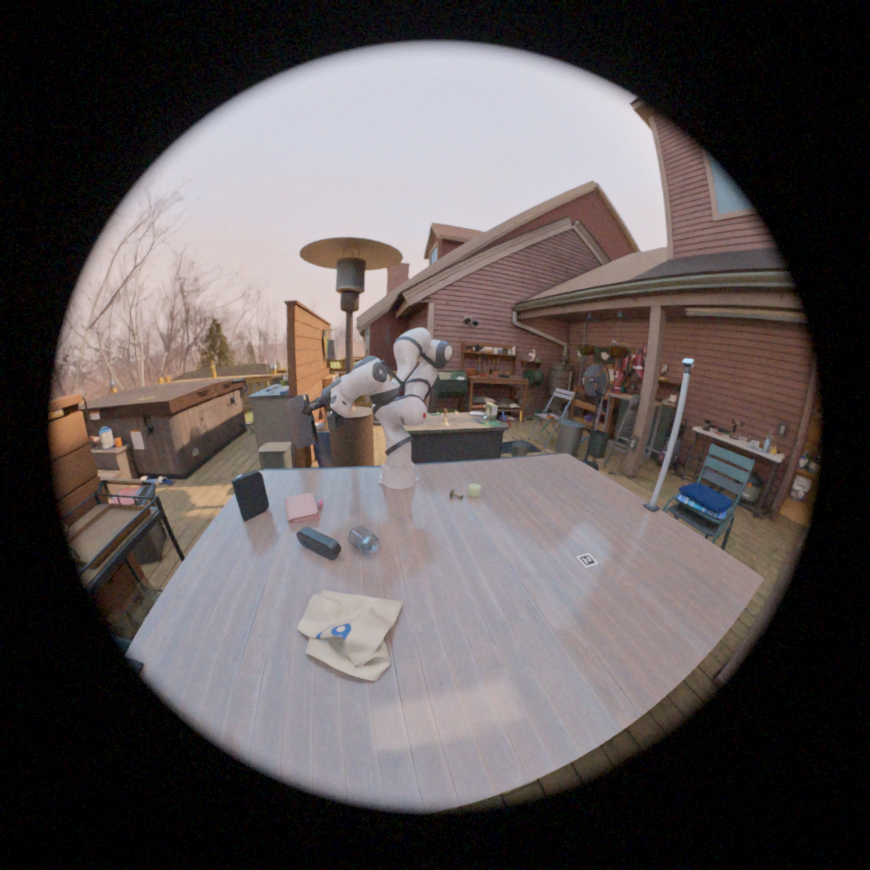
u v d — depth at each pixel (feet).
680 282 6.039
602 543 2.532
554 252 16.436
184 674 0.879
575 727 0.870
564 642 1.479
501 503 3.411
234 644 1.241
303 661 1.275
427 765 0.744
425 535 2.746
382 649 1.396
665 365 11.078
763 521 5.206
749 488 6.241
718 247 6.395
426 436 8.075
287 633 1.454
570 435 11.156
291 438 8.333
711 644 1.075
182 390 7.928
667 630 1.352
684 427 9.490
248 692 0.954
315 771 0.625
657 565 2.074
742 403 7.285
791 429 5.100
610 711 0.907
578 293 10.835
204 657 1.058
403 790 0.601
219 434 10.060
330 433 6.800
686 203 7.019
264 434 8.039
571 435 11.134
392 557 2.390
